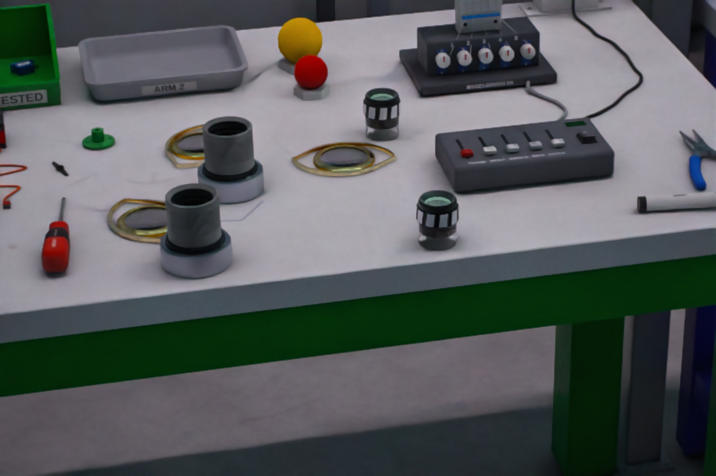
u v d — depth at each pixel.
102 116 2.253
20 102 2.274
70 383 1.897
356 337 1.942
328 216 2.003
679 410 2.929
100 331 1.875
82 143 2.175
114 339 1.883
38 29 2.404
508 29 2.311
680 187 2.045
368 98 2.153
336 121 2.224
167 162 2.133
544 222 1.979
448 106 2.255
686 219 1.978
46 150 2.170
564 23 2.489
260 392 3.142
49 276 1.899
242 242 1.955
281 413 3.084
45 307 1.843
